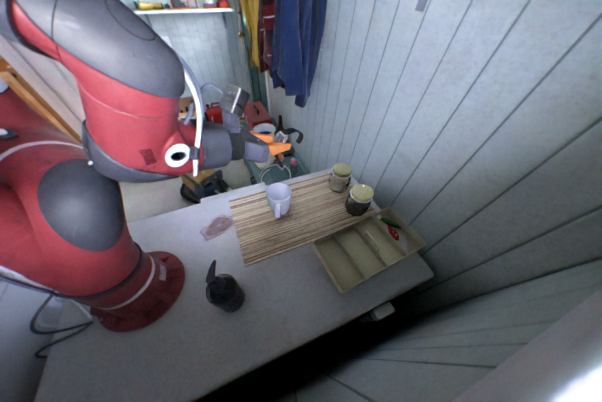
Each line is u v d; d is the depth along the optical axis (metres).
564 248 0.346
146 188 1.891
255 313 0.495
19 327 0.490
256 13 1.075
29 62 1.637
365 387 0.287
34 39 0.137
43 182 0.269
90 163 0.233
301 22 0.762
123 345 0.448
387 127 0.634
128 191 1.862
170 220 0.665
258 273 0.559
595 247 0.314
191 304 0.505
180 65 0.194
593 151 0.290
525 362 0.085
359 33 0.629
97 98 0.174
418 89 0.504
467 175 0.457
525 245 0.396
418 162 0.567
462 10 0.380
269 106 1.857
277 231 0.646
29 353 0.494
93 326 0.470
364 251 0.542
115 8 0.152
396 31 0.514
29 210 0.265
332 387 0.374
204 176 1.503
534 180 0.356
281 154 1.432
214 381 0.413
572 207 0.324
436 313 0.583
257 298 0.517
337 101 0.849
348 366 0.488
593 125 0.284
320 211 0.702
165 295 0.497
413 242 0.563
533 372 0.077
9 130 0.285
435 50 0.443
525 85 0.333
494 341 0.221
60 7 0.131
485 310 0.360
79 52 0.144
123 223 0.349
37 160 0.277
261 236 0.632
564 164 0.319
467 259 0.516
